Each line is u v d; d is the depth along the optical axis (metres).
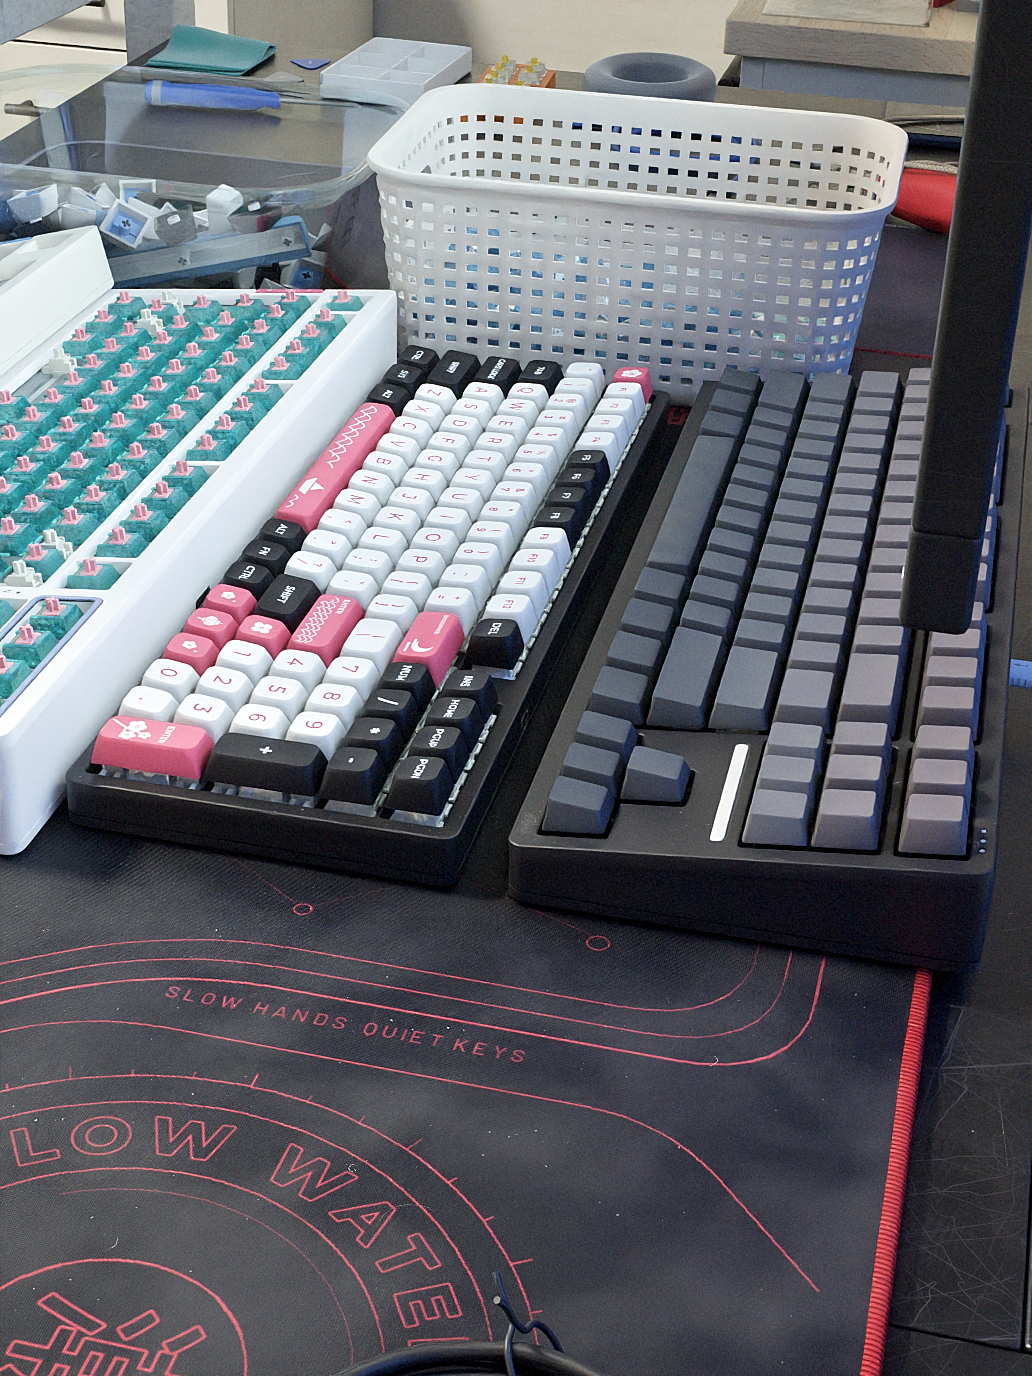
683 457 0.845
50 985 0.581
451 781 0.631
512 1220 0.510
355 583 0.729
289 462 0.823
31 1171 0.519
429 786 0.618
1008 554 0.747
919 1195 0.532
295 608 0.712
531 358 0.942
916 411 0.843
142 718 0.652
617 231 0.899
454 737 0.638
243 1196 0.514
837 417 0.851
